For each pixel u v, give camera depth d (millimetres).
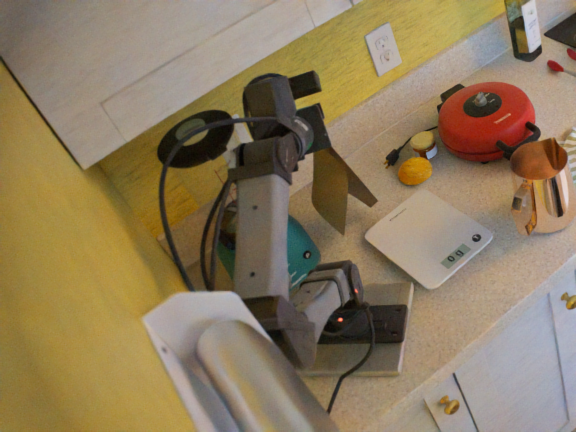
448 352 1066
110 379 335
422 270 1185
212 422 511
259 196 815
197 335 587
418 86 1550
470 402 1249
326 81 1406
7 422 187
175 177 1284
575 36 1487
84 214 630
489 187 1326
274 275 768
